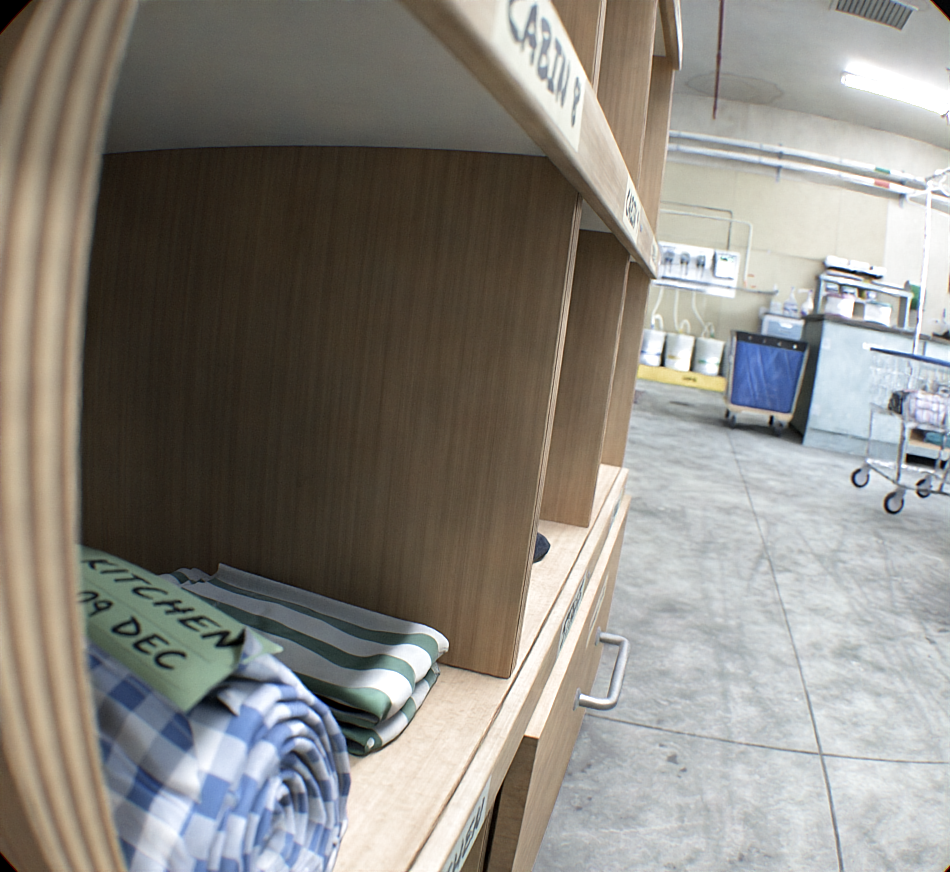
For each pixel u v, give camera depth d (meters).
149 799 0.169
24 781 0.073
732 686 1.298
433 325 0.404
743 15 5.067
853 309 7.531
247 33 0.205
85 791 0.086
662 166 0.988
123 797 0.167
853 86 5.977
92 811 0.087
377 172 0.399
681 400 6.220
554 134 0.236
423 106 0.295
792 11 4.697
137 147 0.427
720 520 2.477
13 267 0.066
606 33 0.663
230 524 0.461
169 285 0.448
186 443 0.462
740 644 1.488
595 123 0.309
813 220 7.499
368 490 0.430
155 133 0.380
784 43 5.436
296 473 0.442
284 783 0.223
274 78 0.262
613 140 0.373
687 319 8.069
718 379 7.697
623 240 0.548
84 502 0.497
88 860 0.085
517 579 0.414
